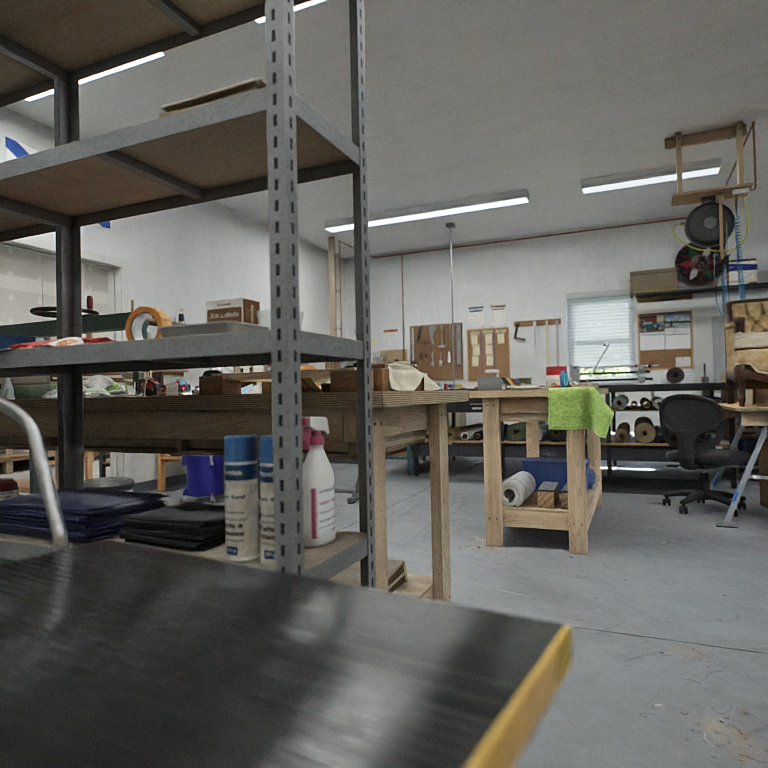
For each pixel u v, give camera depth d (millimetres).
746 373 3606
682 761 1311
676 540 3211
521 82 3998
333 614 568
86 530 1262
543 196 6354
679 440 3917
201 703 409
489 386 3177
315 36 3437
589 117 4533
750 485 4942
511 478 3327
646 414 7289
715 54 3710
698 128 4766
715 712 1506
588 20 3342
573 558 2910
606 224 7484
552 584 2526
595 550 3043
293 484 1007
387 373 1524
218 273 6279
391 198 6314
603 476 5589
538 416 3135
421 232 7674
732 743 1374
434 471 1921
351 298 9003
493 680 433
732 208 6922
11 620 572
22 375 1802
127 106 4211
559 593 2413
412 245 8339
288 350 1005
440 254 8415
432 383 1814
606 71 3882
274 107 1020
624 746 1371
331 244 7789
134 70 3752
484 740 359
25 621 567
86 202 1591
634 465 6388
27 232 1797
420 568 2797
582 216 7117
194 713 396
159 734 372
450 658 470
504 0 3156
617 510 4038
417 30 3401
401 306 8660
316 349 1096
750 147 5167
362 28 1319
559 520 3051
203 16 1483
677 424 3957
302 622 551
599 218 7215
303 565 1030
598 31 3446
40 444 948
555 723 1471
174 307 5665
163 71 3771
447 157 5246
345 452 1554
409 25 3353
